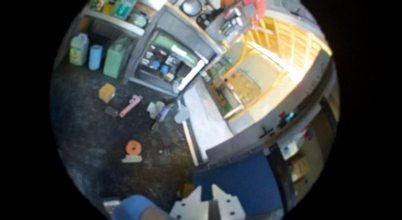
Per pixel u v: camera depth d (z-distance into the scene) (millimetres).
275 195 141
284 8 281
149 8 555
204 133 1939
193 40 615
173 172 483
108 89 440
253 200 200
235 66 3934
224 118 3443
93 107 346
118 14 273
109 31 589
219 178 384
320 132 133
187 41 610
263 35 2086
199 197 89
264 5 368
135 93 697
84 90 322
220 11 710
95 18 166
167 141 619
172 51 686
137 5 471
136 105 636
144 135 536
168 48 654
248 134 740
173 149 620
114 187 190
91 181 112
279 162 212
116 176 242
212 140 1957
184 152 666
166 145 593
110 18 240
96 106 368
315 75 275
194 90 3163
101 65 529
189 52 738
